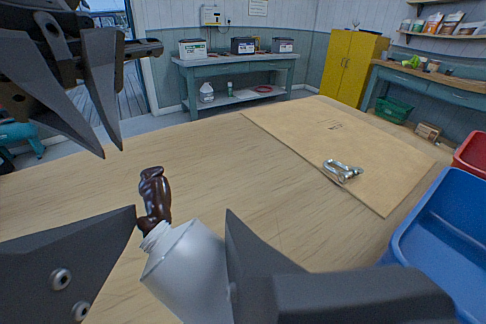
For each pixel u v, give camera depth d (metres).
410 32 1.786
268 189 0.315
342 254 0.226
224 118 0.518
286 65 2.582
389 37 2.125
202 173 0.342
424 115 2.088
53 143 1.965
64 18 0.104
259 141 0.430
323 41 2.974
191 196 0.299
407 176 0.341
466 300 0.171
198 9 2.055
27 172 0.325
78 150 1.872
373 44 2.022
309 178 0.338
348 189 0.313
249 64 2.298
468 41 1.560
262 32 2.630
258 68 2.389
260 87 2.958
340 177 0.319
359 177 0.337
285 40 2.457
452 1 1.545
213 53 2.390
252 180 0.331
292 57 2.514
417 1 1.642
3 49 0.077
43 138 1.879
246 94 2.708
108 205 0.276
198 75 2.053
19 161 1.694
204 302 0.074
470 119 1.703
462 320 0.100
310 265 0.216
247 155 0.387
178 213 0.272
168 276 0.072
